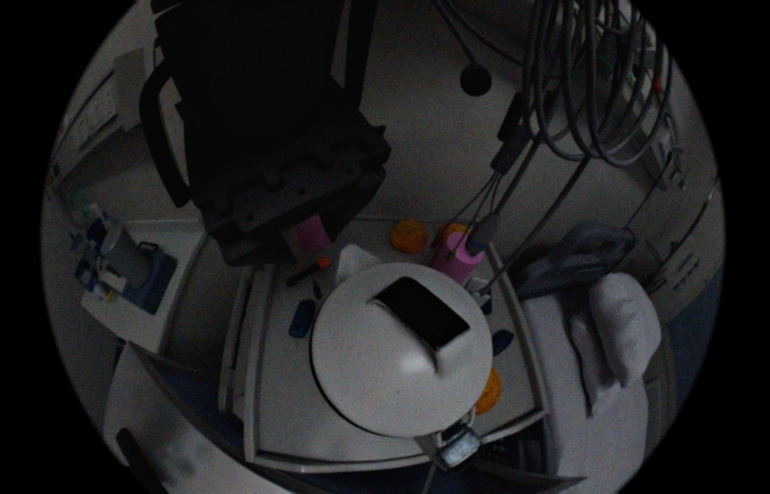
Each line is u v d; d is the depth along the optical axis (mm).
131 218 381
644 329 213
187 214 437
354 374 75
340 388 74
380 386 71
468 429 78
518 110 116
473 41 220
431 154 403
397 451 165
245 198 60
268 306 260
